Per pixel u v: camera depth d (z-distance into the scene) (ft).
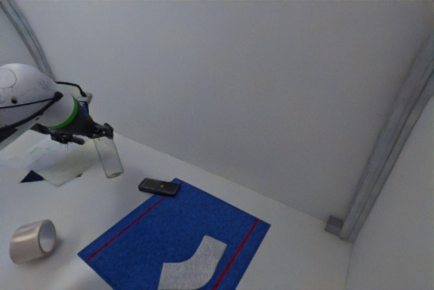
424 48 1.352
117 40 2.818
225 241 2.160
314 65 1.743
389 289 0.996
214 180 2.899
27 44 3.887
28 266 1.992
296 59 1.792
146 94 3.002
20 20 3.740
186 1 2.072
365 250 1.592
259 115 2.206
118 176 2.971
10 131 1.567
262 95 2.090
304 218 2.409
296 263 2.000
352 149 1.882
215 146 2.751
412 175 1.175
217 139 2.675
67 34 3.344
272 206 2.541
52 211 2.480
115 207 2.530
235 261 1.999
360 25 1.483
